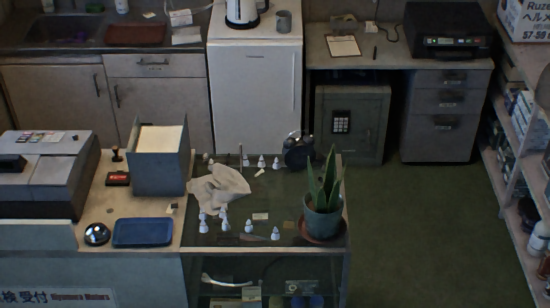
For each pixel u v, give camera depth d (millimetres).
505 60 3392
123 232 2052
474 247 3177
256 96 3266
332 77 3383
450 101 3329
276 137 3442
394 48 3305
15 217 2074
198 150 3563
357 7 3469
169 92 3306
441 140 3502
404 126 3545
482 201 3426
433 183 3537
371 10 3480
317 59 3227
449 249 3169
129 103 3354
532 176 2943
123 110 3384
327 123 3449
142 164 2092
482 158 3594
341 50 3286
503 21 3289
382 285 3002
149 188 2163
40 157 2084
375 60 3217
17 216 2071
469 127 3441
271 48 3079
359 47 3314
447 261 3110
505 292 2964
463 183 3536
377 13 3492
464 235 3239
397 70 3733
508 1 3214
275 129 3406
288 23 3097
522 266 2989
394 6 3463
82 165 2147
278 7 3342
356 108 3381
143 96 3324
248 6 3106
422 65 3184
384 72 3457
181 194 2181
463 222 3309
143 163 2089
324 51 3286
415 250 3166
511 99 3249
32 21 3356
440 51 3179
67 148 2133
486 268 3074
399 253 3152
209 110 3380
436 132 3466
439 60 3213
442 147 3535
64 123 3445
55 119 3427
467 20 3214
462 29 3144
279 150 3503
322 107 3377
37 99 3341
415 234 3247
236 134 3431
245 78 3194
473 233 3249
